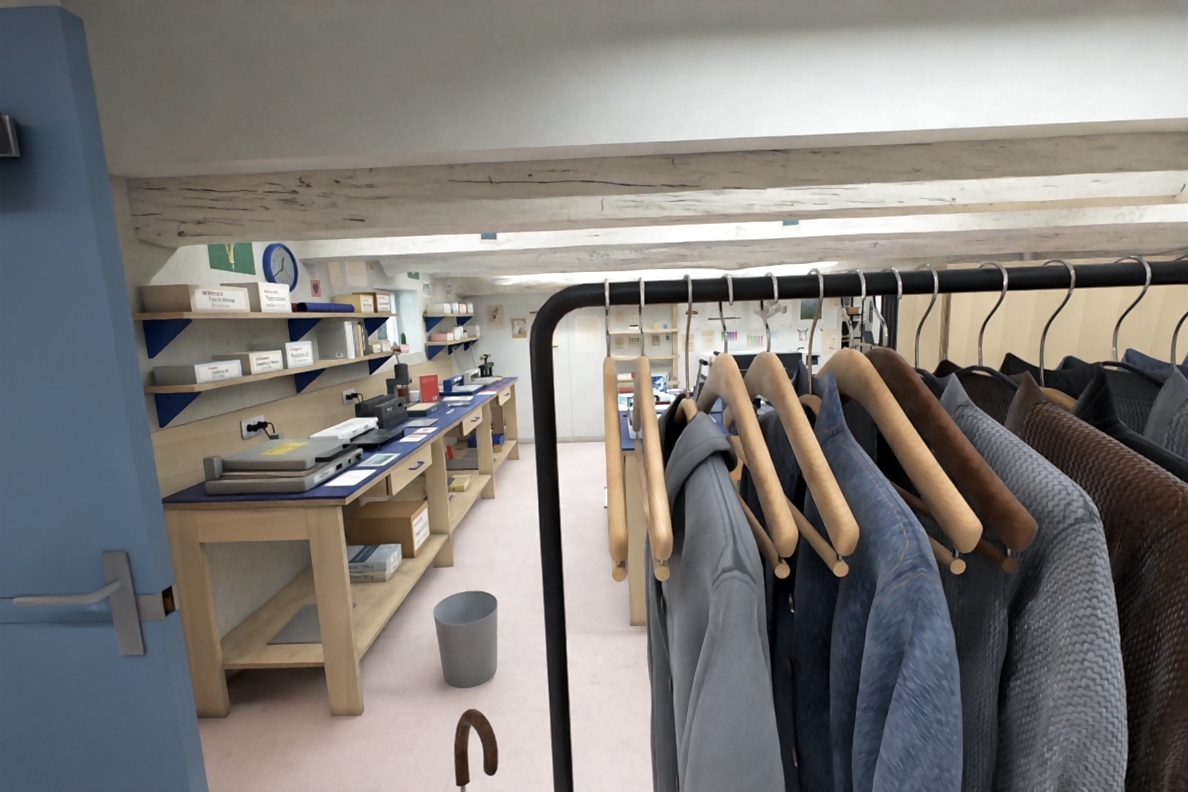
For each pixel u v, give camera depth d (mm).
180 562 2011
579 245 2904
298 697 2207
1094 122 1688
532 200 1898
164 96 1728
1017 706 421
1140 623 396
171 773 1021
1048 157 1838
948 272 542
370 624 2328
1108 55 1649
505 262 4055
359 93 1713
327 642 2047
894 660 381
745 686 355
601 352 6316
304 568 2917
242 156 1750
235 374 2142
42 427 924
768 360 546
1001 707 461
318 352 3024
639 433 2624
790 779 604
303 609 2460
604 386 518
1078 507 366
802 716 557
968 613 463
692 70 1681
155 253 2020
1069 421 455
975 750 452
